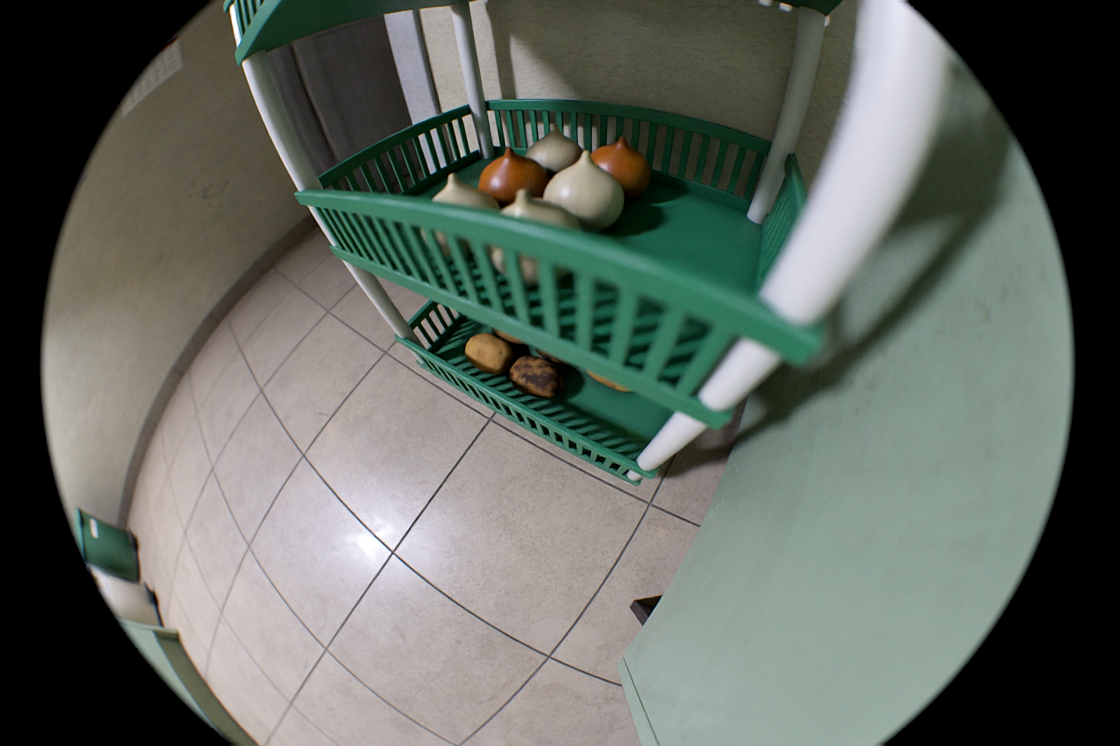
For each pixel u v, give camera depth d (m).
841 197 0.050
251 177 0.691
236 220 0.731
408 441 0.554
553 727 0.247
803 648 0.075
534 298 0.231
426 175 0.350
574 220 0.209
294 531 0.441
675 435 0.215
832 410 0.193
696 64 0.199
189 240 0.556
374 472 0.520
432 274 0.207
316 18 0.068
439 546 0.448
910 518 0.067
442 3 0.158
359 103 0.803
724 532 0.275
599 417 0.470
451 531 0.463
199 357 0.744
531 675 0.317
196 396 0.638
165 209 0.377
